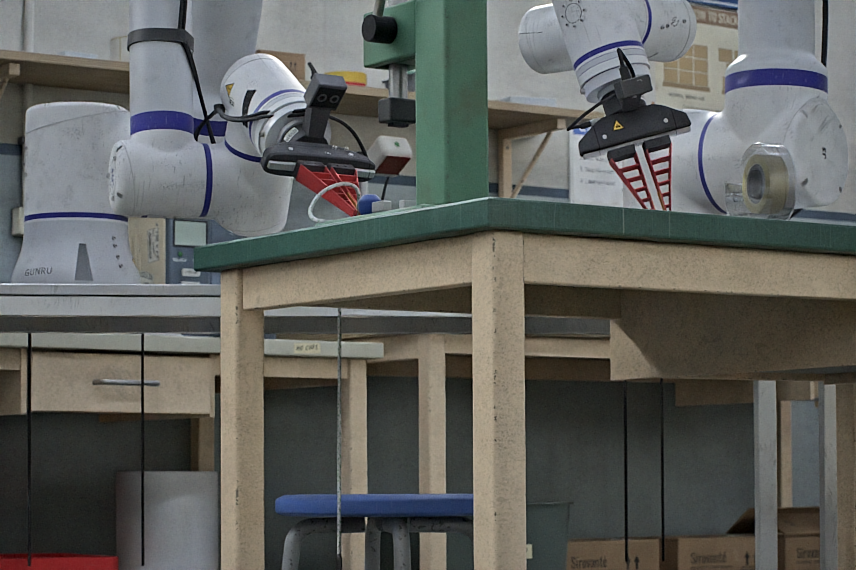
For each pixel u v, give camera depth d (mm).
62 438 5079
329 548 5446
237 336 2793
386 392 5568
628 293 3133
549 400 5843
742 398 5461
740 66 3533
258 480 2794
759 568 3836
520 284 2395
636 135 3190
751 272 2591
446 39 2640
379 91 5291
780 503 6161
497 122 5683
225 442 2801
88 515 5100
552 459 5835
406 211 2475
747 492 6198
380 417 5554
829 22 6501
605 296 3129
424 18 2675
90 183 3513
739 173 3521
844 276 2674
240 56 3502
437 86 2648
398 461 5574
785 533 5638
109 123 3538
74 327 3746
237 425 2784
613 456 5947
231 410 2793
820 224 2617
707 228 2519
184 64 3197
